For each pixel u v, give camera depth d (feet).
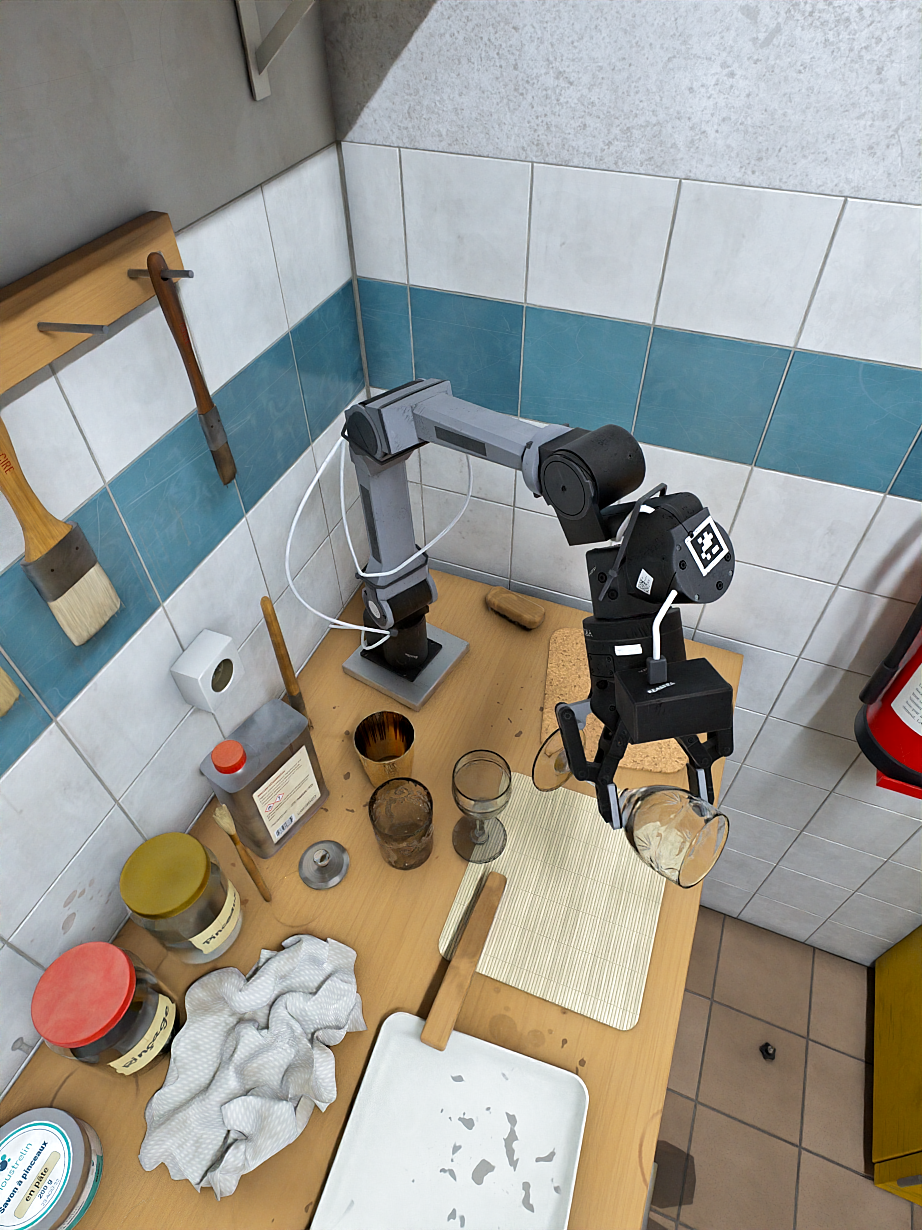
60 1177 2.032
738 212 2.271
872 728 3.031
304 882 2.745
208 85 1.975
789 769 4.063
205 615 2.617
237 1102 2.149
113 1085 2.320
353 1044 2.391
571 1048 2.377
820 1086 4.792
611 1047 2.377
